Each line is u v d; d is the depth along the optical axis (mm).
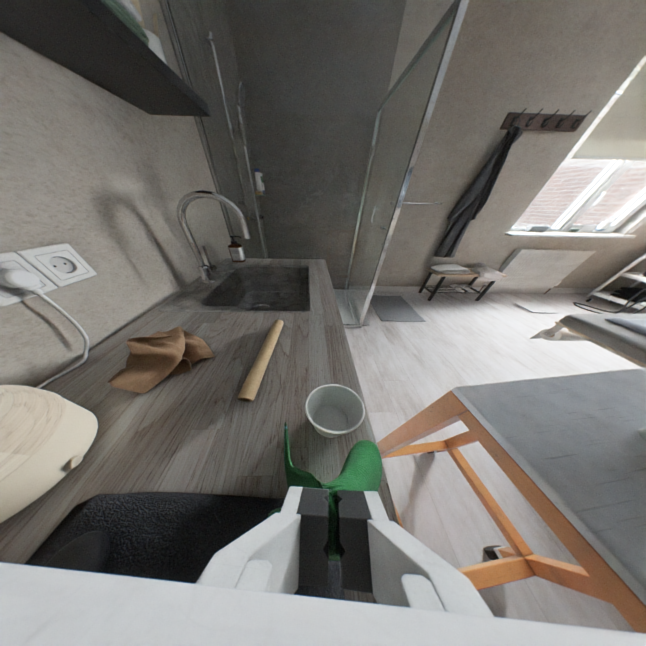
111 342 426
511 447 229
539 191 1763
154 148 582
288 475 145
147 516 190
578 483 199
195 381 339
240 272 932
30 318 324
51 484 203
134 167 515
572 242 2137
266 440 258
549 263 2236
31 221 325
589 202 1904
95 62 351
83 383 331
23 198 315
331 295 666
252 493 211
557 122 1421
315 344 434
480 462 889
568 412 268
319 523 55
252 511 194
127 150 495
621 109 1378
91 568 149
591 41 1173
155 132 585
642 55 1215
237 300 890
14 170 306
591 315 958
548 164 1617
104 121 439
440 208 1856
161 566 162
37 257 326
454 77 1267
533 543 678
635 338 794
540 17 1110
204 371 359
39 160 334
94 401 302
